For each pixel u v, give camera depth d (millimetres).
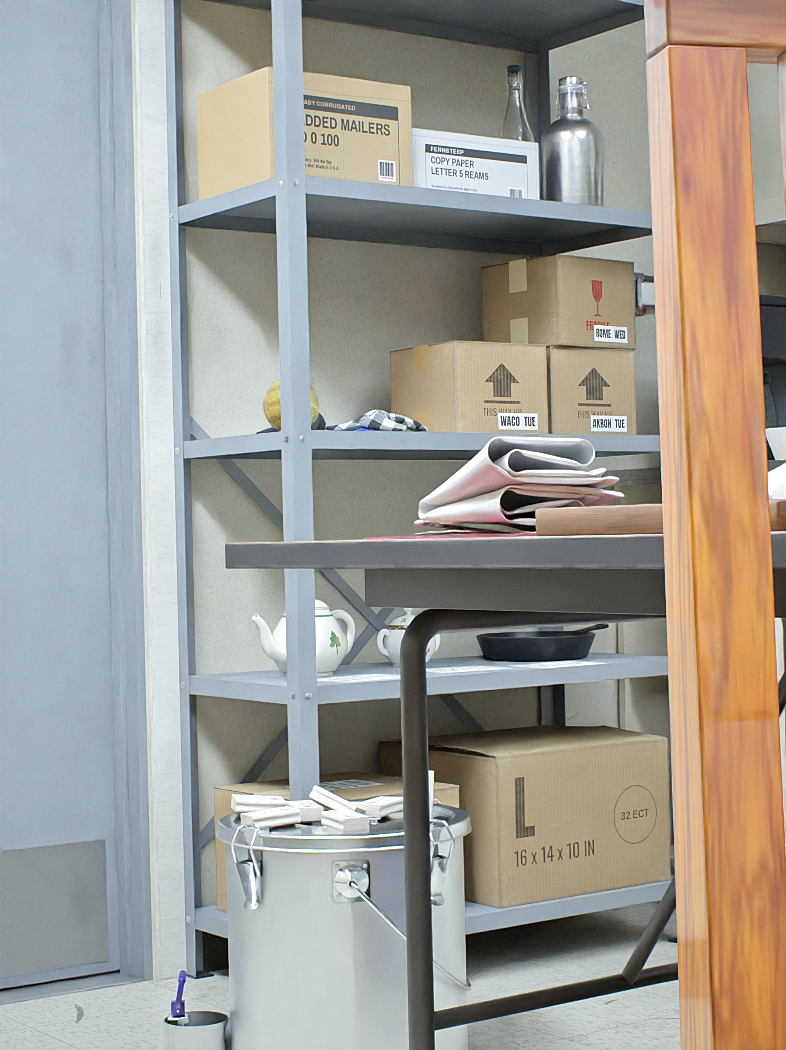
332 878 2703
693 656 692
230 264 3592
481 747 3526
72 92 3491
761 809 689
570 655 3678
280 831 2783
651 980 1917
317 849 2694
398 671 3492
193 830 3512
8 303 3412
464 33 3902
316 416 3260
